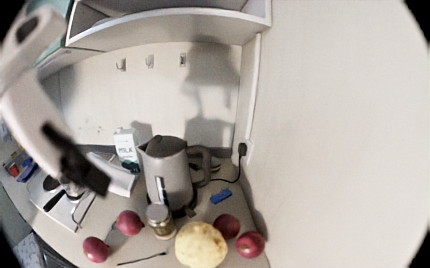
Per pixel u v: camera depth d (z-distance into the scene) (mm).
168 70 500
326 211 126
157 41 417
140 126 586
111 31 223
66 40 157
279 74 257
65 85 408
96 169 116
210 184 513
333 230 103
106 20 193
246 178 466
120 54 430
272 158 299
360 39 60
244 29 297
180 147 329
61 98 428
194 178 538
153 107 558
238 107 578
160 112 572
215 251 198
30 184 190
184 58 484
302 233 161
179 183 336
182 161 333
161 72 499
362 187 79
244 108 501
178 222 344
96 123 541
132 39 338
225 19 245
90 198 322
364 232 55
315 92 162
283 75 243
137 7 307
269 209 288
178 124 606
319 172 155
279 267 185
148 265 202
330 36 105
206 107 588
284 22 197
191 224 251
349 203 92
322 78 143
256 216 355
